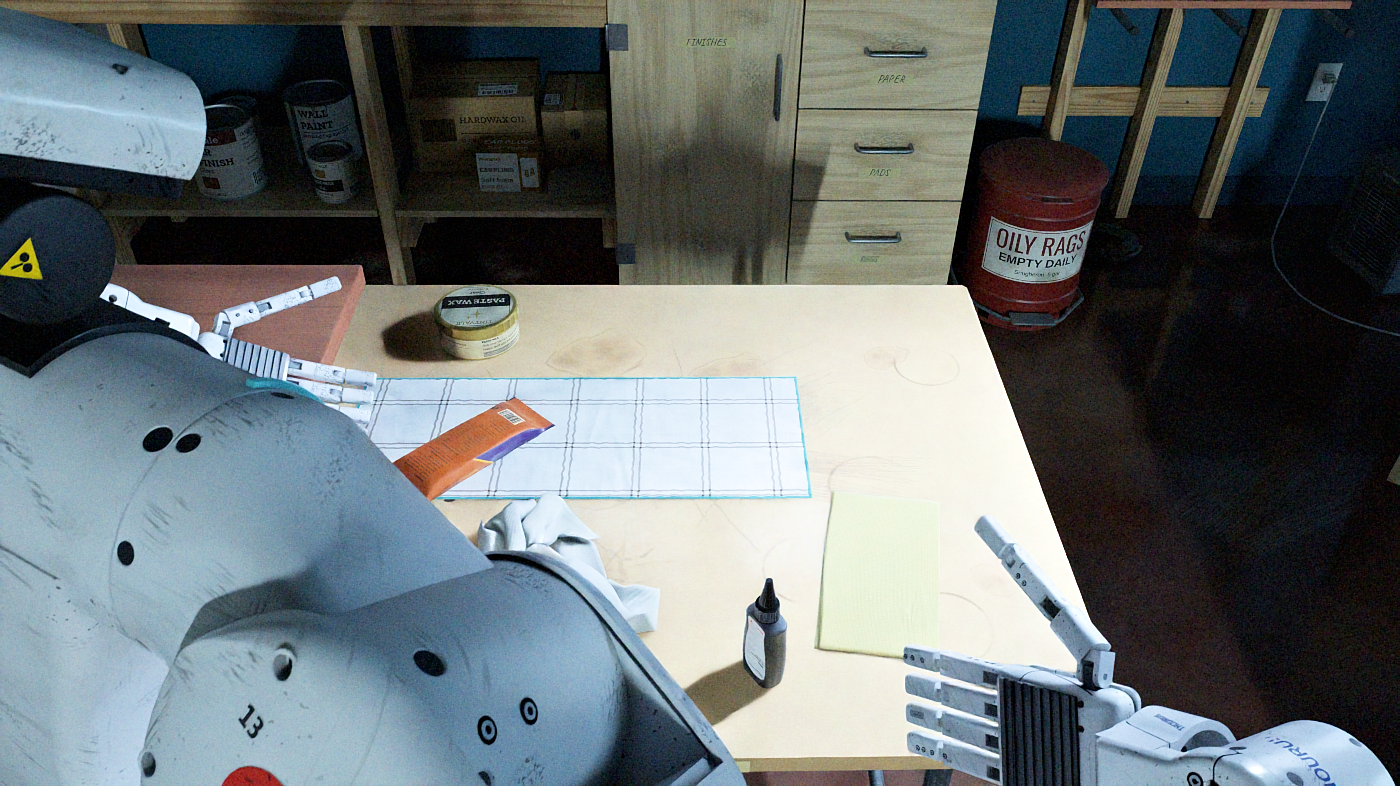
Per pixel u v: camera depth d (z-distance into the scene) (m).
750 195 2.679
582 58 3.058
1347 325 2.896
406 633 0.321
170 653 0.341
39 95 0.341
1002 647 1.053
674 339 1.437
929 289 1.541
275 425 0.363
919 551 1.147
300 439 0.365
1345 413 2.607
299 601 0.324
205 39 2.999
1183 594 2.157
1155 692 1.975
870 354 1.419
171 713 0.314
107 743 0.456
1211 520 2.319
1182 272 3.087
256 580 0.328
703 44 2.439
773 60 2.466
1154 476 2.423
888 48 2.455
